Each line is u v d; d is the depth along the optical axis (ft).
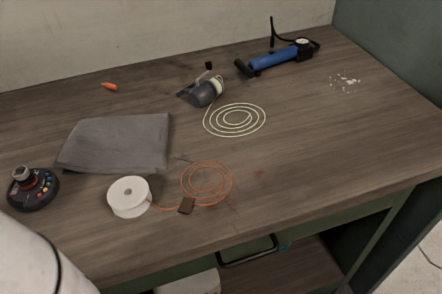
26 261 0.758
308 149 1.891
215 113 2.176
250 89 2.354
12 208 1.693
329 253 3.630
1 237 0.705
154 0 2.416
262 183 1.728
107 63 2.655
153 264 1.465
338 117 2.081
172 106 2.255
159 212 1.630
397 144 1.884
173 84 2.450
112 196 1.608
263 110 2.172
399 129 1.974
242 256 1.984
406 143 1.886
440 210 2.354
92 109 2.276
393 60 2.435
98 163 1.846
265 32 2.924
